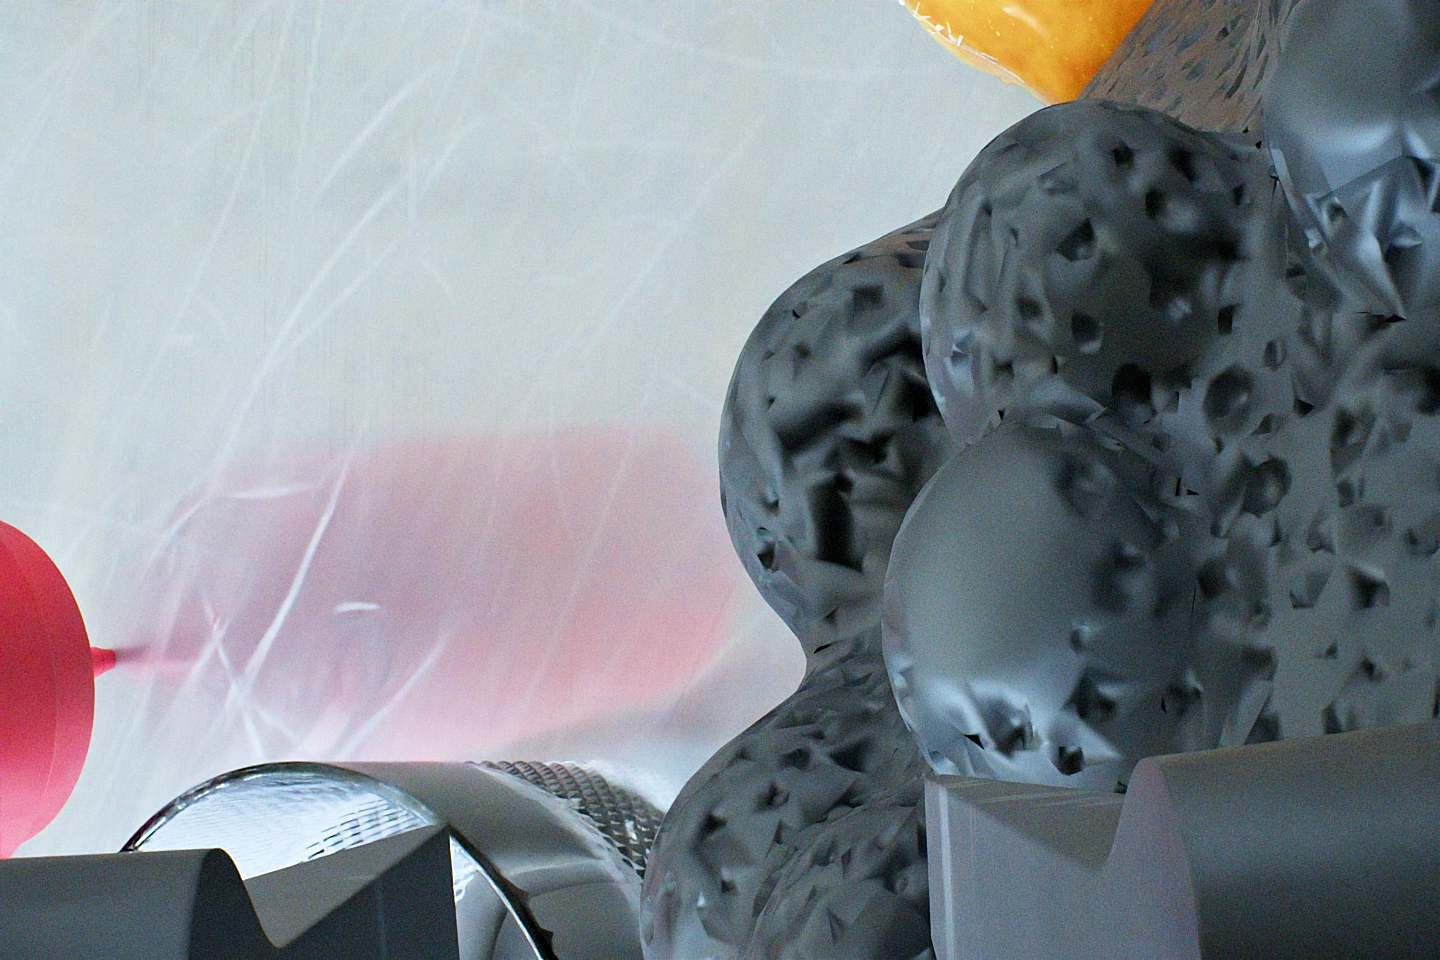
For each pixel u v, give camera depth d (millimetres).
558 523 531
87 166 565
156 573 562
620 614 527
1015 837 206
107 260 564
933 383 335
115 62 562
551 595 532
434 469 540
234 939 172
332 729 549
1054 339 320
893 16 505
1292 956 162
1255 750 169
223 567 557
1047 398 319
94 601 567
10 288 572
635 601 526
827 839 323
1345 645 297
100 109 563
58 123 567
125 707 565
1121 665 303
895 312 365
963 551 308
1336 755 168
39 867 167
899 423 361
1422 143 299
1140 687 304
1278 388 313
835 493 362
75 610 523
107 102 563
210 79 554
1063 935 194
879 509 362
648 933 347
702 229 519
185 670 560
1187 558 307
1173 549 306
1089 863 187
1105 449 312
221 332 555
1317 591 301
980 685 304
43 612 515
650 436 524
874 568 363
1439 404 303
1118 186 322
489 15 533
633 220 524
